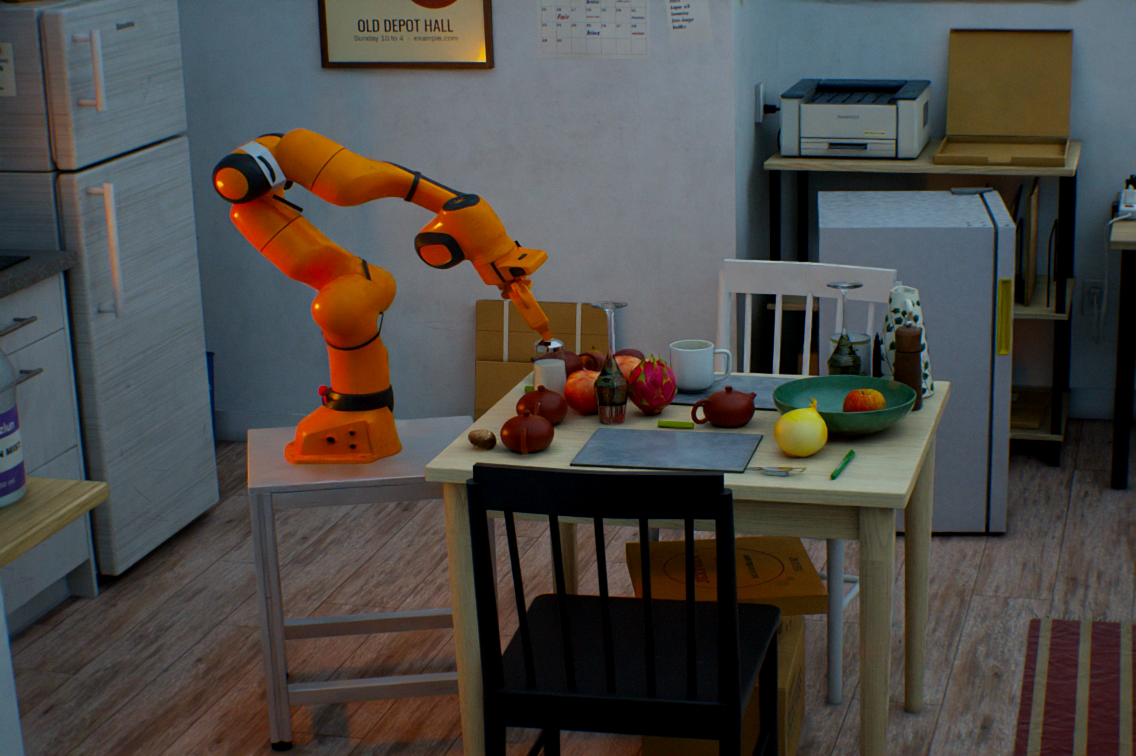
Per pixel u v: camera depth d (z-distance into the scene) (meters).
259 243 4.036
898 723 4.169
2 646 2.108
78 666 4.556
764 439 3.726
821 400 3.861
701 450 3.655
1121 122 5.906
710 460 3.598
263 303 6.039
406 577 5.047
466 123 5.721
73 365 4.860
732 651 3.233
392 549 5.241
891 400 3.823
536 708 3.354
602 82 5.590
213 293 6.071
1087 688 4.289
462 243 3.869
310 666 4.531
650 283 5.722
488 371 5.811
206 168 5.960
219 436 6.189
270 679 4.072
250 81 5.847
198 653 4.615
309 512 5.534
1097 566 4.985
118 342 4.930
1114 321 6.078
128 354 4.981
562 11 5.558
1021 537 5.198
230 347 6.108
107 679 4.483
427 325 5.928
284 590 4.981
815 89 5.929
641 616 3.637
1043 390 6.139
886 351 3.940
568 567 4.313
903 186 6.122
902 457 3.602
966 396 5.102
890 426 3.782
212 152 5.941
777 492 3.472
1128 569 4.958
